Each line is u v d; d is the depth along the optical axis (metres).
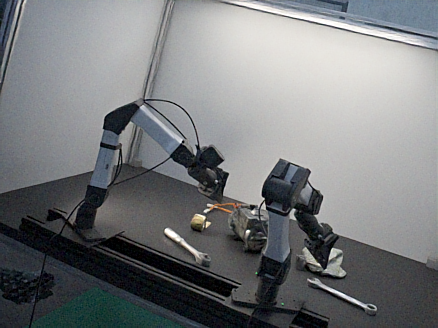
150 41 2.677
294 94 2.515
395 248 2.306
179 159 1.703
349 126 2.426
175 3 2.746
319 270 1.889
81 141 2.307
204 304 1.472
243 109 2.576
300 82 2.513
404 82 2.381
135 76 2.613
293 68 2.531
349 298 1.738
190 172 1.721
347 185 2.396
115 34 2.387
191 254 1.813
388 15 5.107
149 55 2.696
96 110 2.367
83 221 1.669
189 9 2.720
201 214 2.225
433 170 2.302
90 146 2.377
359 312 1.677
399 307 1.778
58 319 2.270
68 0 2.051
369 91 2.419
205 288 1.598
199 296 1.477
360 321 1.618
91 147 2.386
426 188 2.301
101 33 2.289
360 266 2.067
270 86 2.552
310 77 2.503
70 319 2.294
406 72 2.384
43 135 2.068
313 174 2.445
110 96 2.447
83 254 1.595
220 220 2.209
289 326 1.422
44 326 2.194
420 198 2.303
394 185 2.340
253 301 1.478
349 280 1.909
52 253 1.612
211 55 2.656
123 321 2.386
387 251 2.309
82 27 2.162
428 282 2.057
